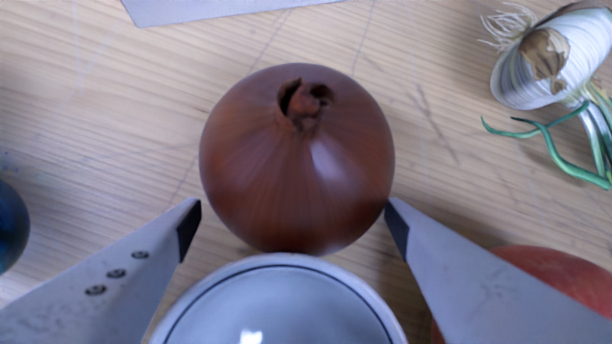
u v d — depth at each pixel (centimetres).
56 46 20.3
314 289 16.1
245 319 17.1
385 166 14.1
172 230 12.7
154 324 18.6
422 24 22.3
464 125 21.6
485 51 22.4
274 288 16.7
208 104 20.5
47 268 18.5
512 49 19.3
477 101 21.9
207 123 15.2
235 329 17.0
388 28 22.1
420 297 19.9
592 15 16.7
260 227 13.7
